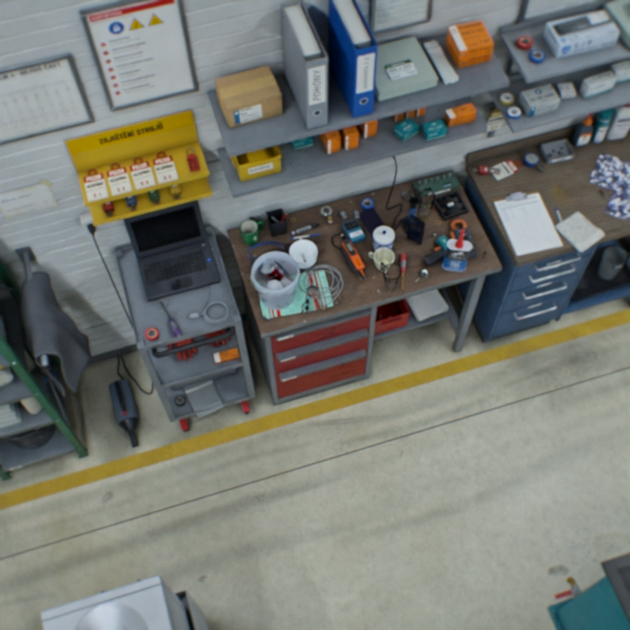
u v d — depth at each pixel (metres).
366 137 3.343
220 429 4.279
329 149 3.288
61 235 3.505
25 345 3.973
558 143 3.962
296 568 3.936
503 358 4.434
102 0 2.601
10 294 3.747
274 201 3.748
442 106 3.416
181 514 4.072
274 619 3.828
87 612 2.730
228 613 3.845
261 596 3.878
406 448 4.207
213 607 3.860
